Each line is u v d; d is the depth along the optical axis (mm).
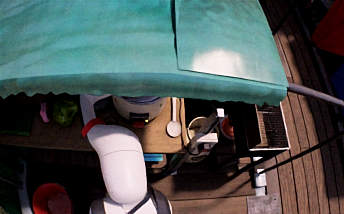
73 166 1456
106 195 1431
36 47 416
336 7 2089
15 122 932
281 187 1804
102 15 496
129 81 414
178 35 467
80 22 473
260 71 494
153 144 1112
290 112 2133
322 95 602
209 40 471
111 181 495
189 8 513
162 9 527
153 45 456
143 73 411
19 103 983
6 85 360
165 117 1182
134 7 524
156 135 1133
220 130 1677
